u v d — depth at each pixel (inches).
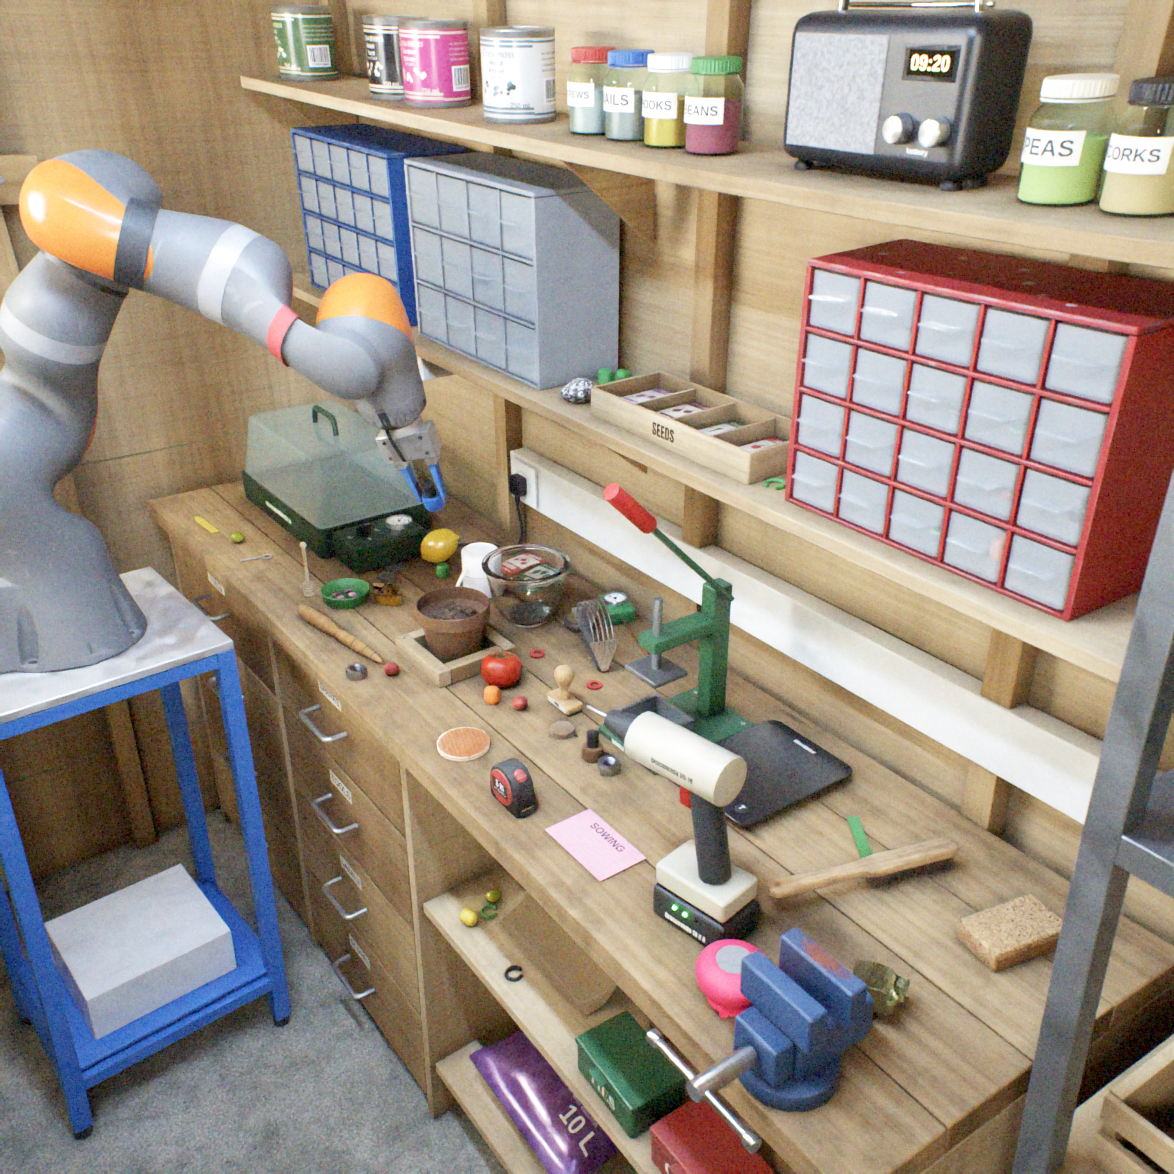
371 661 79.02
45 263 67.55
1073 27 50.04
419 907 79.96
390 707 74.04
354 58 98.94
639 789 66.41
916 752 68.40
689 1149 61.15
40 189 61.83
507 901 80.01
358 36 97.37
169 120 94.80
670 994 53.37
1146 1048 57.57
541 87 70.51
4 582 75.74
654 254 74.75
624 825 63.64
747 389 71.17
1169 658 34.65
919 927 57.10
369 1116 89.90
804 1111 48.25
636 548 82.48
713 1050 50.74
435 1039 86.13
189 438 105.00
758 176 53.81
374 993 93.58
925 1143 47.17
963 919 56.01
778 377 68.75
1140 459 45.98
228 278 63.47
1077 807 58.29
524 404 74.31
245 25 95.50
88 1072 87.73
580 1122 79.17
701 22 66.31
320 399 110.70
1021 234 43.33
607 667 77.24
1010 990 53.84
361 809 83.81
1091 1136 46.75
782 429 65.11
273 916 92.17
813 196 50.53
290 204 102.41
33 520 73.41
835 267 52.39
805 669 74.15
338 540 91.20
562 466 90.71
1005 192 48.46
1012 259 52.16
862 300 51.85
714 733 70.43
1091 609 48.55
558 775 67.61
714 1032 51.56
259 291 63.30
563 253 72.16
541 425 91.51
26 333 67.63
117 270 63.34
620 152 60.95
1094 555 46.95
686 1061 68.63
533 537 97.58
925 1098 48.88
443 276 81.05
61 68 89.65
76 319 67.74
